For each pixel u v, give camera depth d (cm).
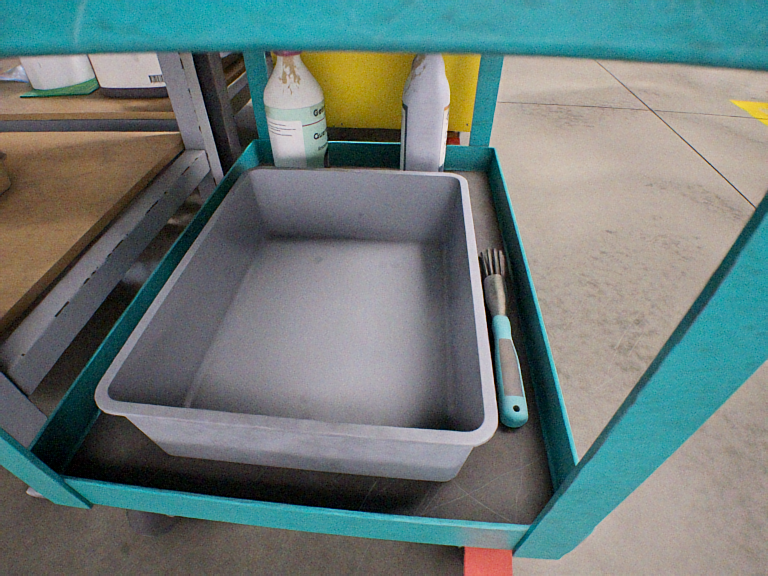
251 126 125.2
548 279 73.2
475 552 33.7
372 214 58.1
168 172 66.4
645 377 15.4
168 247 80.6
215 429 30.6
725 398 15.4
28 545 41.8
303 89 55.9
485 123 70.1
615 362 59.7
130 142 72.0
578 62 180.4
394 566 41.2
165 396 37.1
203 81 71.1
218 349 45.2
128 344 33.1
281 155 61.5
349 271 54.8
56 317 43.0
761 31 7.8
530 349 44.8
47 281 46.1
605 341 62.7
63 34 9.1
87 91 93.6
